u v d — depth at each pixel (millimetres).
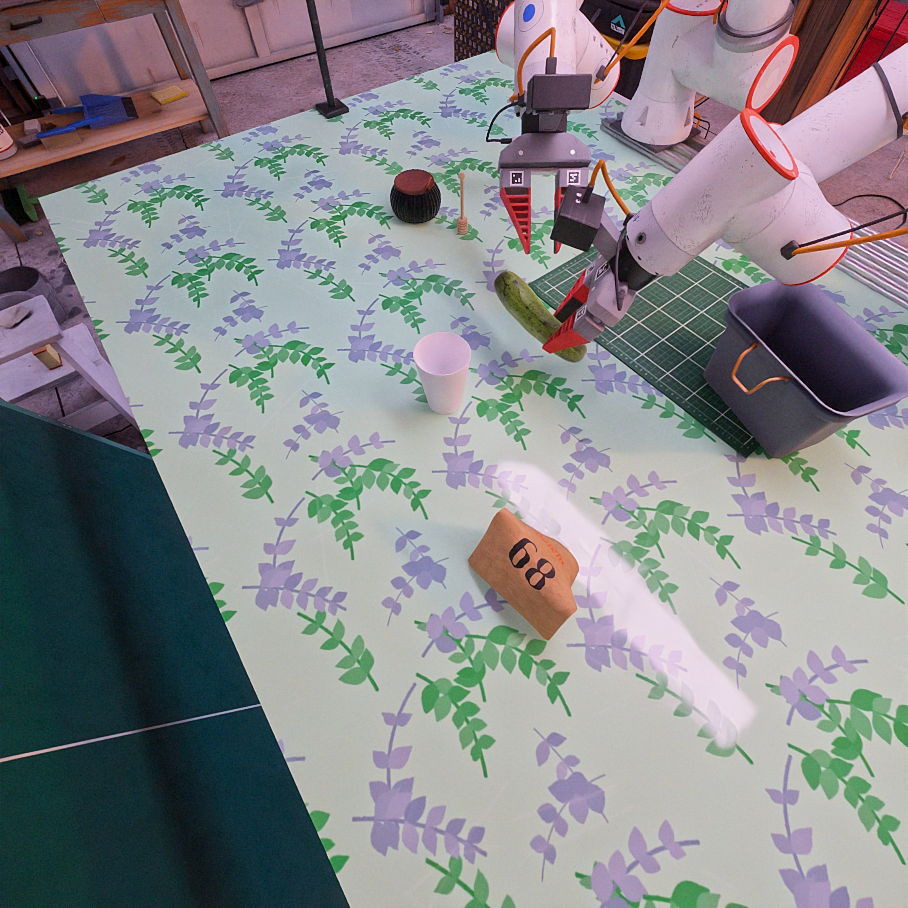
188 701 935
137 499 1202
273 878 840
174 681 938
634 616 563
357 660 542
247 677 1113
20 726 674
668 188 494
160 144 2723
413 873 448
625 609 567
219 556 606
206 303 840
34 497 948
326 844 459
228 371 761
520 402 723
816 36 1885
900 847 453
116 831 688
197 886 729
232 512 637
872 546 603
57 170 2599
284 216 966
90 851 647
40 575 850
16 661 725
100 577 954
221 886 759
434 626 560
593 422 703
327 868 949
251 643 553
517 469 665
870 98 480
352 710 517
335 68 3187
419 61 3226
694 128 1070
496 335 794
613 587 581
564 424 702
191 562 1216
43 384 1518
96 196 1009
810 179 507
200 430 704
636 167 1041
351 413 717
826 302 625
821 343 635
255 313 826
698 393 725
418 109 1182
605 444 684
